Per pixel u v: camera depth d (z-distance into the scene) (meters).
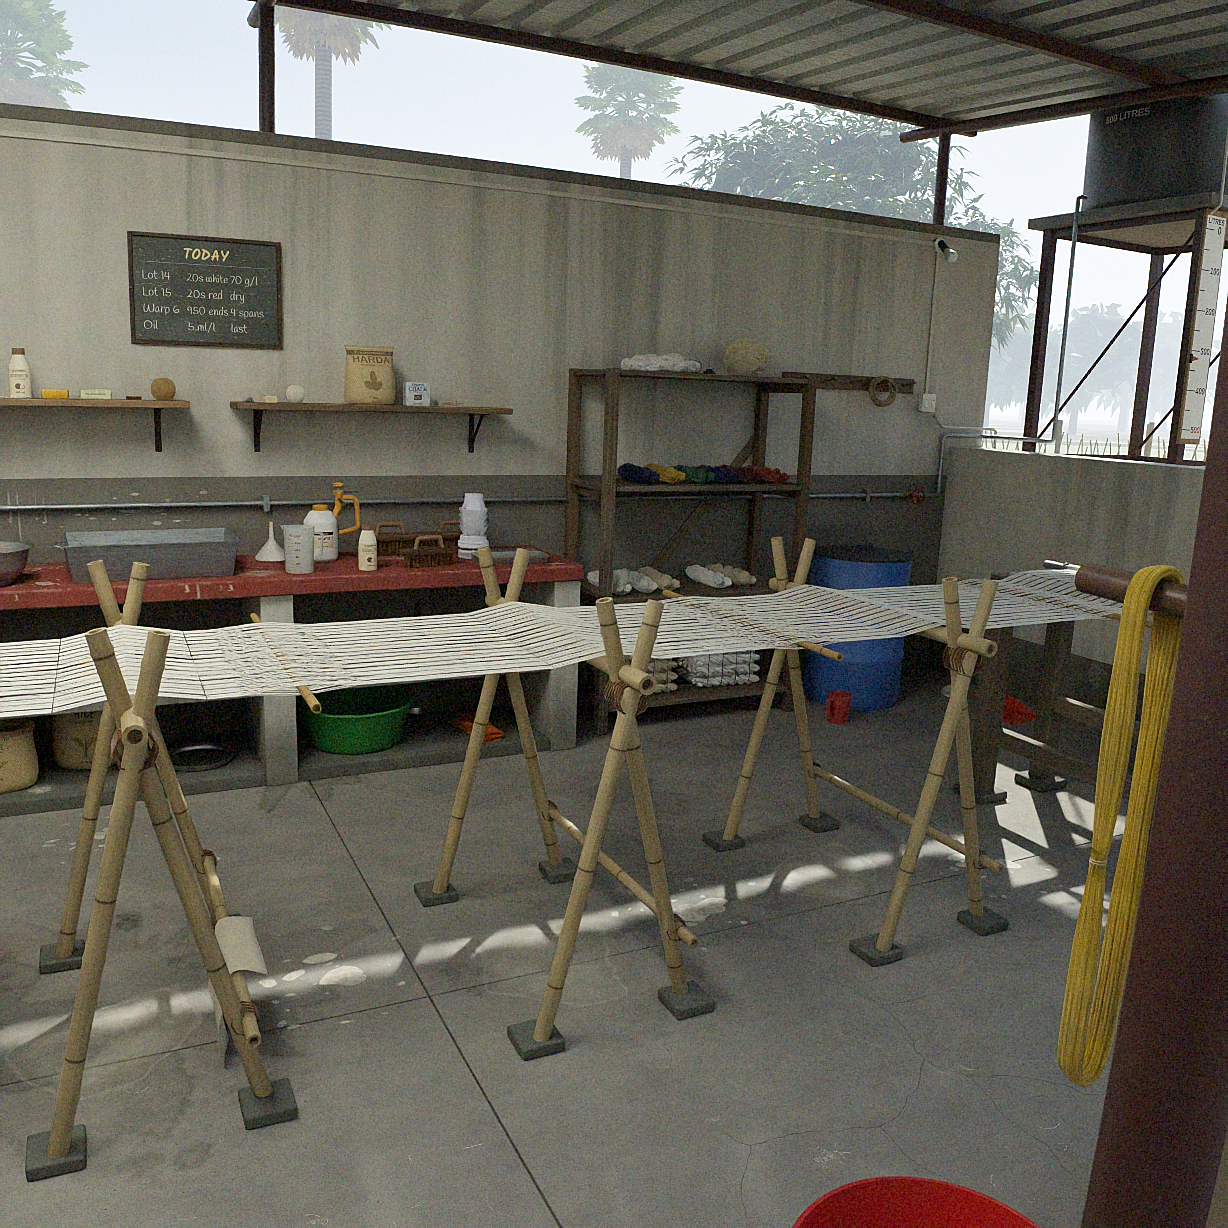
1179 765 0.635
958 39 3.935
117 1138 1.901
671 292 4.539
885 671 4.801
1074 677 4.797
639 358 4.283
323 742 3.849
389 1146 1.923
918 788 3.864
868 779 3.942
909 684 5.314
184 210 3.629
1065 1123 2.039
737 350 4.498
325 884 2.950
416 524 4.239
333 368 3.970
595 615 2.722
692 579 4.775
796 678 3.327
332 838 3.256
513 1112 2.033
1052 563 3.748
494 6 3.943
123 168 3.517
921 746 4.346
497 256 4.166
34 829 3.216
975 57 4.157
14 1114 1.945
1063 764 3.427
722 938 2.736
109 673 1.726
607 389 4.070
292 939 2.646
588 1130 1.989
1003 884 3.095
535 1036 2.221
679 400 4.662
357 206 3.888
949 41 3.971
